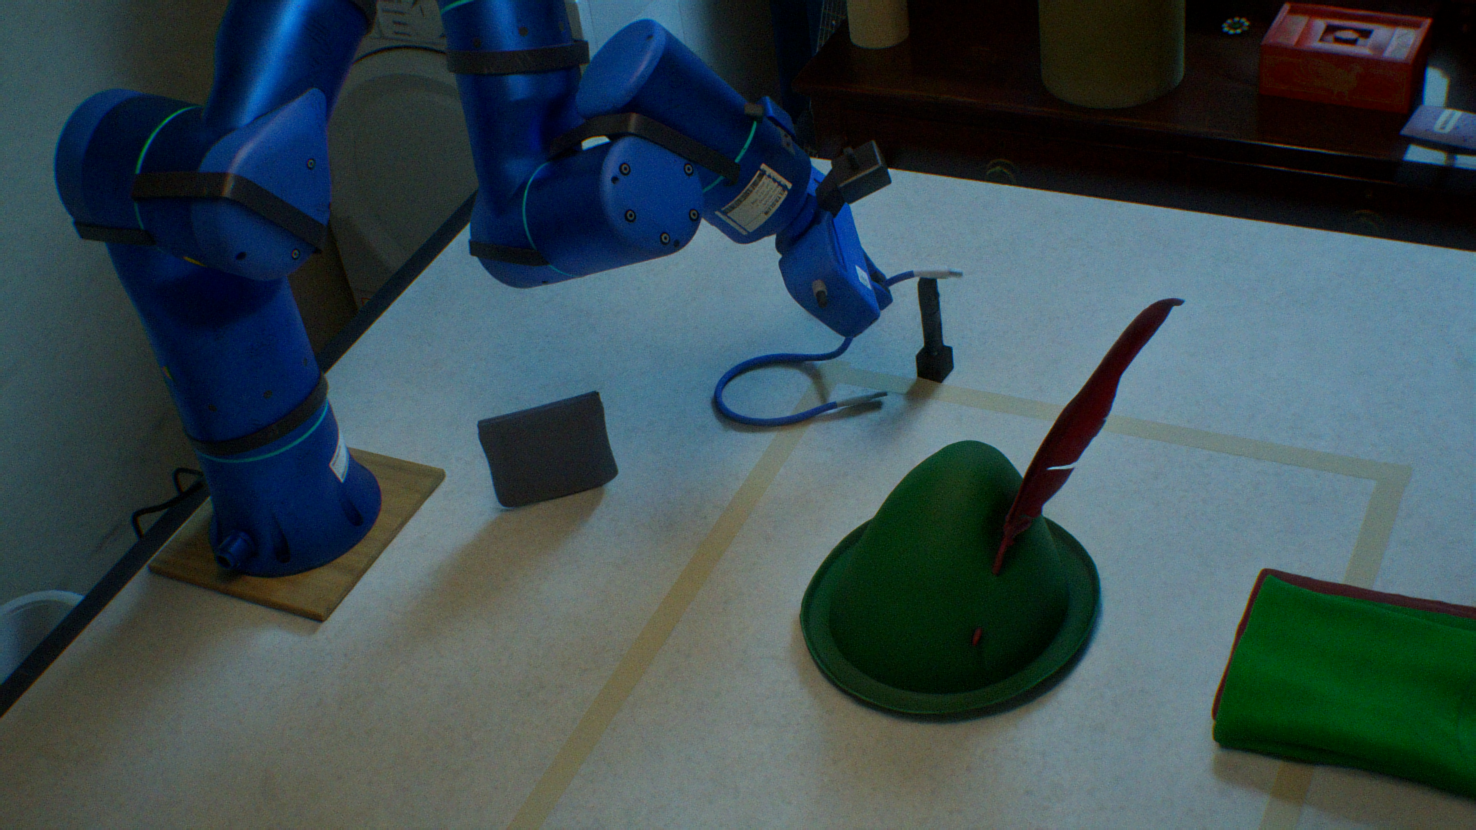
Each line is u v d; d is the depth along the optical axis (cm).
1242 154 230.9
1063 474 148.7
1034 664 149.9
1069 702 147.0
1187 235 191.3
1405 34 229.2
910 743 145.9
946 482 148.8
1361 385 170.5
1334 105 231.1
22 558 281.7
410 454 180.9
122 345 292.2
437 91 289.4
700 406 180.7
